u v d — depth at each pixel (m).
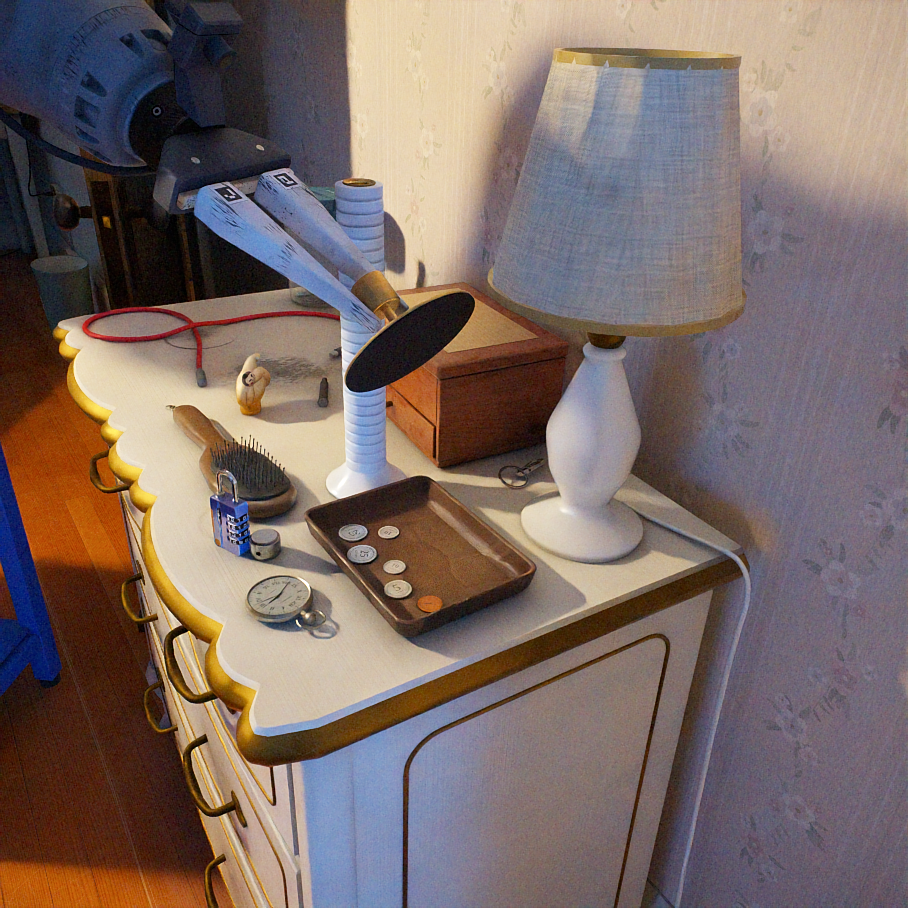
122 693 1.547
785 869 0.842
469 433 0.774
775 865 0.853
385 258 1.226
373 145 1.173
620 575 0.645
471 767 0.646
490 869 0.732
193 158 0.514
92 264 3.227
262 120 1.482
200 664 0.782
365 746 0.567
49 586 1.816
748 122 0.664
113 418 0.854
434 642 0.570
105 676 1.584
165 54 0.529
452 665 0.552
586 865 0.830
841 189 0.613
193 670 0.839
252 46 1.437
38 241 3.571
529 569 0.619
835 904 0.798
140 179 1.396
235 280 1.834
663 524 0.703
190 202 0.509
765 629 0.782
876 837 0.737
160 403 0.889
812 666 0.746
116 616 1.735
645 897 1.047
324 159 1.314
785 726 0.792
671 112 0.483
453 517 0.695
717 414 0.764
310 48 1.259
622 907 0.924
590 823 0.795
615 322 0.516
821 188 0.626
